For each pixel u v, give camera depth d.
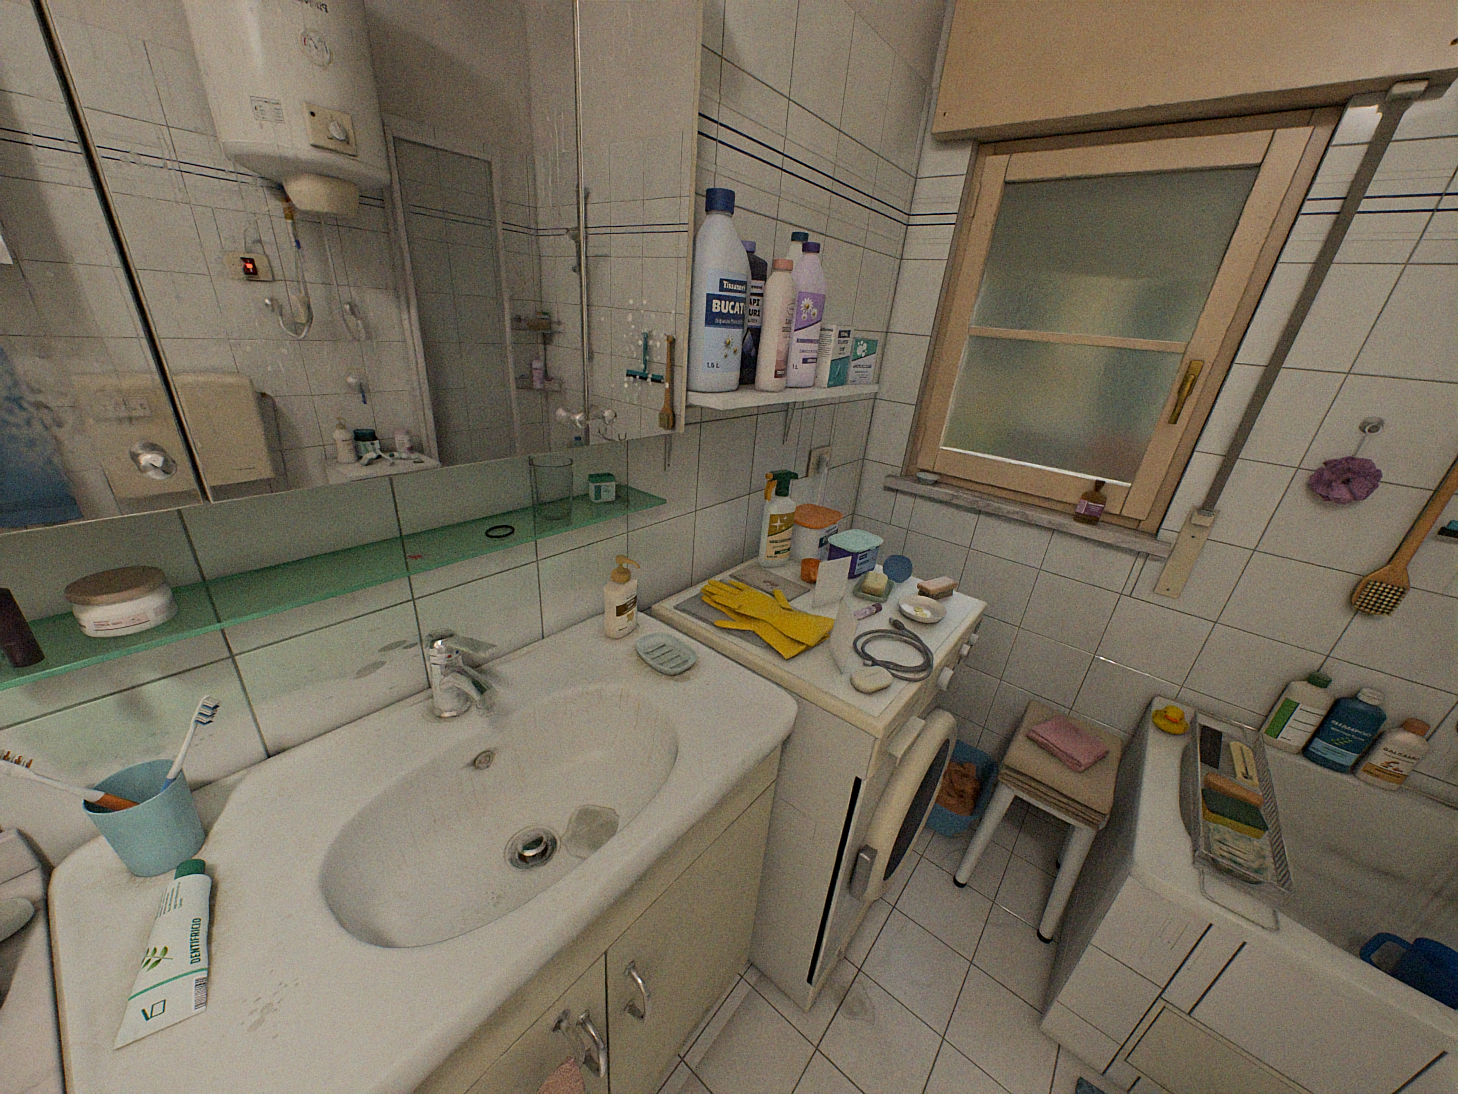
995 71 1.285
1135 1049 1.087
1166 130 1.216
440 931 0.652
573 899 0.566
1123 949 1.047
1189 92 1.099
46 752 0.544
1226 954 0.935
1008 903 1.488
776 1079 1.105
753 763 0.787
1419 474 1.093
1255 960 0.909
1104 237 1.334
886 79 1.266
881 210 1.433
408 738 0.754
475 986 0.488
